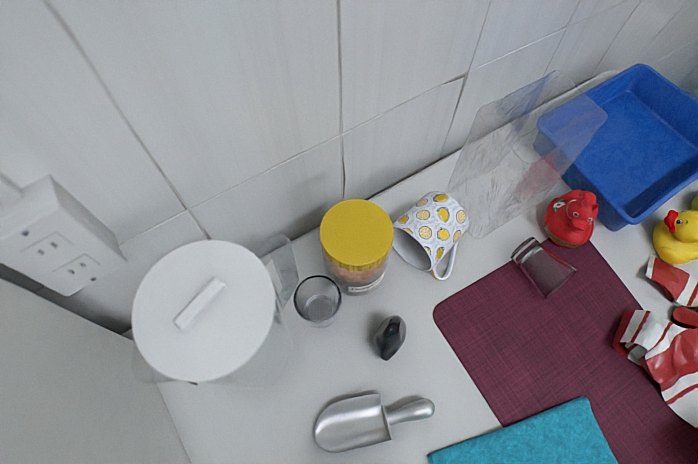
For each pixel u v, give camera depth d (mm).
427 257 594
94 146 326
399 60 451
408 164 676
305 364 540
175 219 461
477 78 574
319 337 555
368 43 405
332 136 497
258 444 499
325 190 594
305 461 491
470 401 518
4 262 311
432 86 529
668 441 489
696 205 614
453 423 507
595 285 580
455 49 491
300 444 499
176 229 477
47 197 309
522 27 528
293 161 494
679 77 1262
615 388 517
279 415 514
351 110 476
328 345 550
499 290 579
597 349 540
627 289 576
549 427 491
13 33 230
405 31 419
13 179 303
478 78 576
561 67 697
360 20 375
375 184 669
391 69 456
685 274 575
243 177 467
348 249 471
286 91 397
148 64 297
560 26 578
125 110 317
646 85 710
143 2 257
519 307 568
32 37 236
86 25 247
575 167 605
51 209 302
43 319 339
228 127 393
